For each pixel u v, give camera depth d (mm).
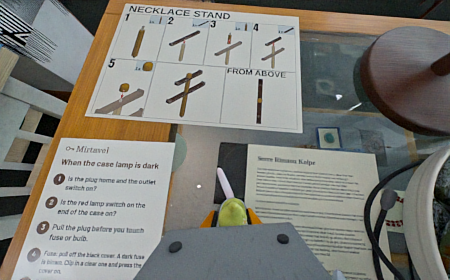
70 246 161
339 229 171
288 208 176
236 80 218
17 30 586
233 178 493
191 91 212
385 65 209
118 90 210
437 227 141
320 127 539
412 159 536
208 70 221
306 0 1585
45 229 165
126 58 223
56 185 176
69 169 181
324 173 187
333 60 1396
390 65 209
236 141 538
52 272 155
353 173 187
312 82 1331
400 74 205
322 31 247
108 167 183
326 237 169
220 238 79
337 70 1369
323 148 519
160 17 245
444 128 188
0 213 1020
